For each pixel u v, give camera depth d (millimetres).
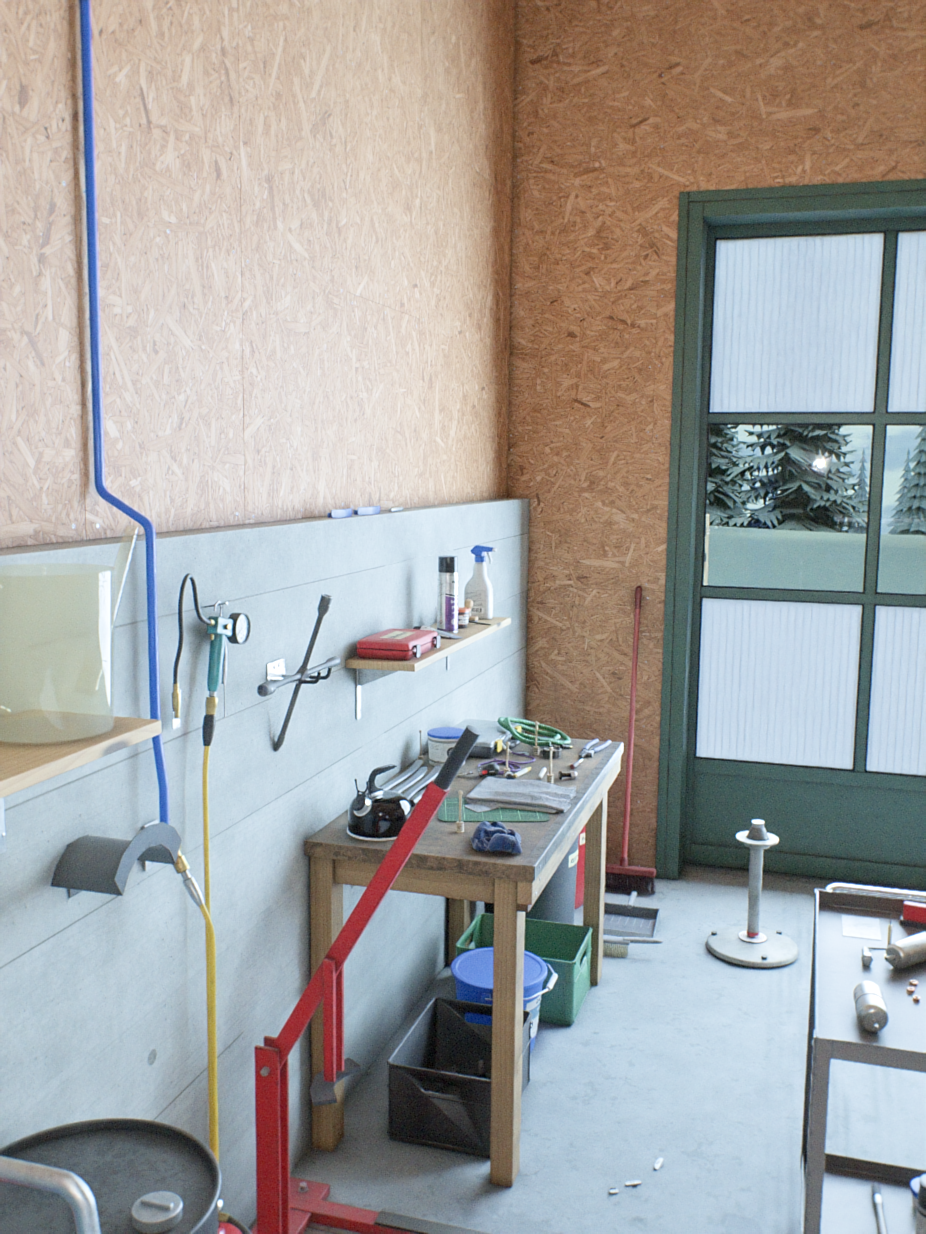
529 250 4879
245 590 2544
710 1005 3874
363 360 3387
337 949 2461
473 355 4448
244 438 2710
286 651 2758
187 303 2439
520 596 4953
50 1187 1144
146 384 2307
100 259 2140
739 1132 3138
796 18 4468
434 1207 2807
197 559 2339
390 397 3614
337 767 3099
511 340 4949
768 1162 3005
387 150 3486
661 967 4163
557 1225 2746
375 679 3184
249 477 2744
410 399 3791
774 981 4061
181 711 2310
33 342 1971
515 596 4870
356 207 3281
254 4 2652
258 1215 2590
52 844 1932
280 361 2870
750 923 4287
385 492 3614
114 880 1862
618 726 5026
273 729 2714
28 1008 1892
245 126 2640
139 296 2268
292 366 2936
